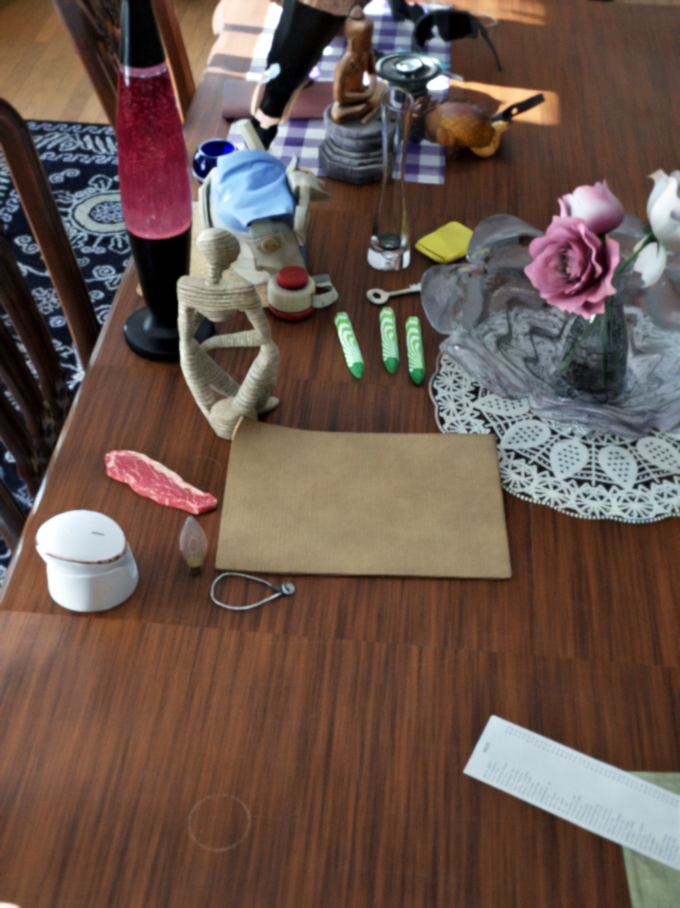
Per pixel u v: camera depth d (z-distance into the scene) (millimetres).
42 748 1022
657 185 1187
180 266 1356
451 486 1262
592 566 1188
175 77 2195
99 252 2957
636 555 1200
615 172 1768
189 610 1138
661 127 1876
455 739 1036
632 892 933
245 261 1507
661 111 1916
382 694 1070
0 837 960
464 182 1739
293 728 1042
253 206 1464
